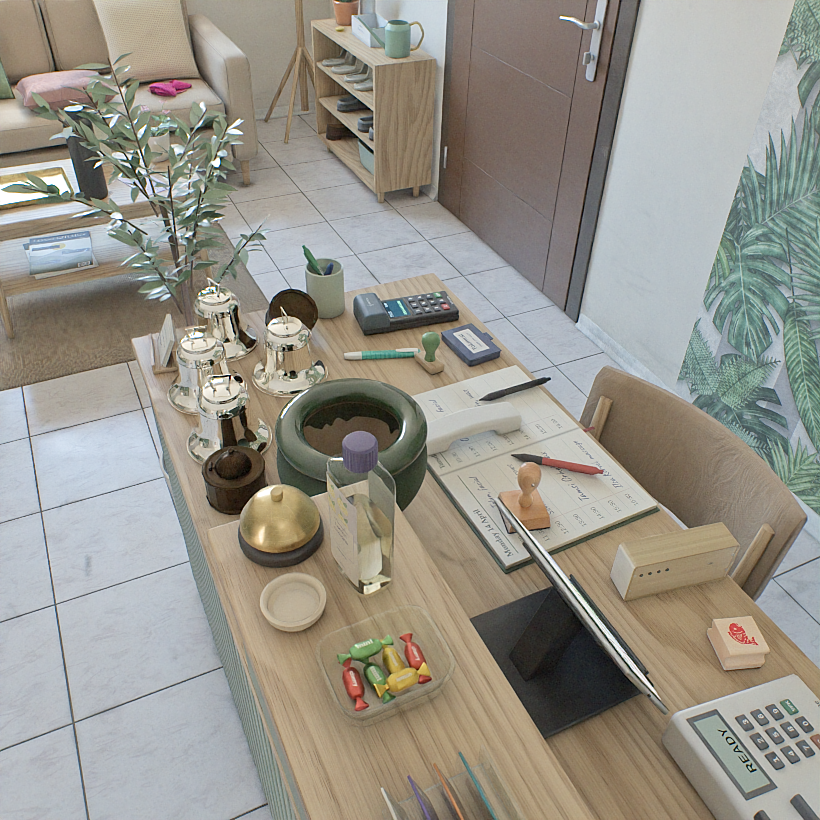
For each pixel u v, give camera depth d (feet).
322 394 3.386
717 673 3.001
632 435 4.337
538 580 3.323
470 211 10.982
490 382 4.323
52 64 11.356
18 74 11.182
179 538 6.639
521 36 8.824
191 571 6.373
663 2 6.884
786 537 3.528
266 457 3.867
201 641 5.871
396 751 1.892
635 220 7.967
